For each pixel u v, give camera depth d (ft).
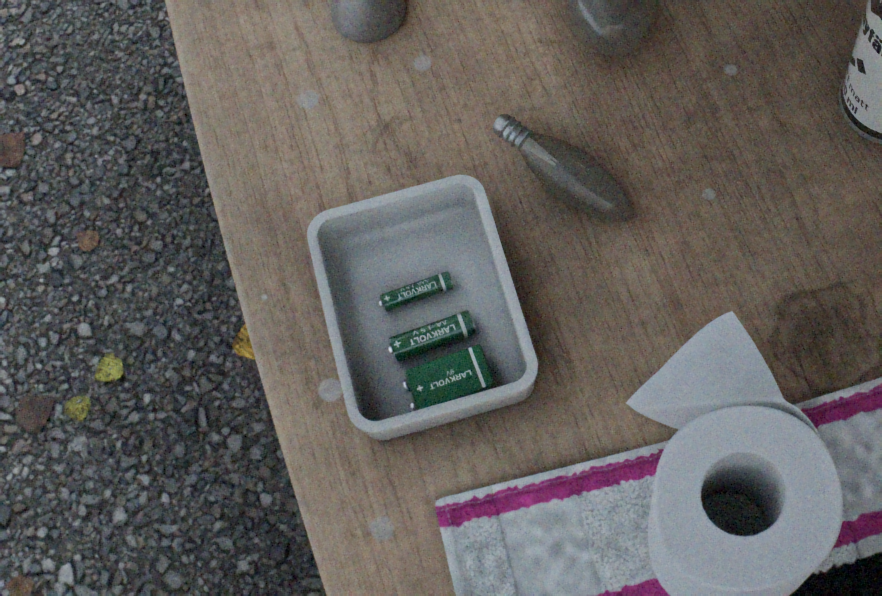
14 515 4.522
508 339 2.331
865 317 2.379
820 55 2.712
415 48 2.702
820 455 1.942
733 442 1.953
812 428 1.980
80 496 4.585
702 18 2.760
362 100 2.627
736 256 2.448
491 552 2.103
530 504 2.154
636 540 2.121
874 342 2.351
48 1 5.904
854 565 2.099
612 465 2.197
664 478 1.918
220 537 4.530
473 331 2.302
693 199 2.516
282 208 2.482
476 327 2.345
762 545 1.860
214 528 4.548
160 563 4.458
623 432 2.247
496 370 2.298
